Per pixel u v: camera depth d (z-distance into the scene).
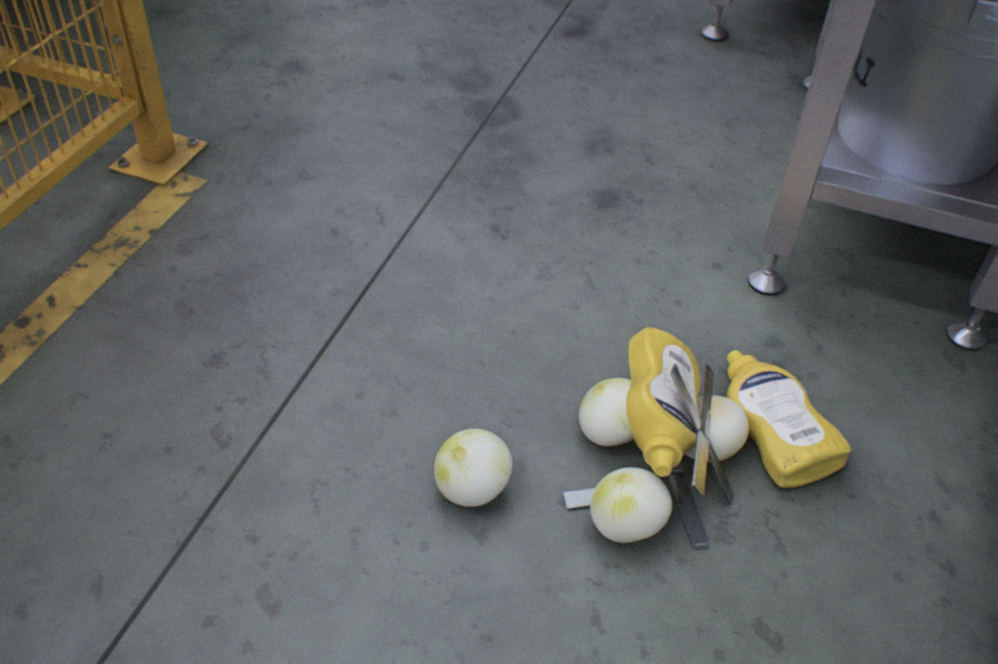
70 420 1.145
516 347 1.268
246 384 1.199
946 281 1.407
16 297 1.287
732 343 1.294
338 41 1.812
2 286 1.301
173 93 1.657
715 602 1.017
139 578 1.003
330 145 1.572
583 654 0.968
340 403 1.185
